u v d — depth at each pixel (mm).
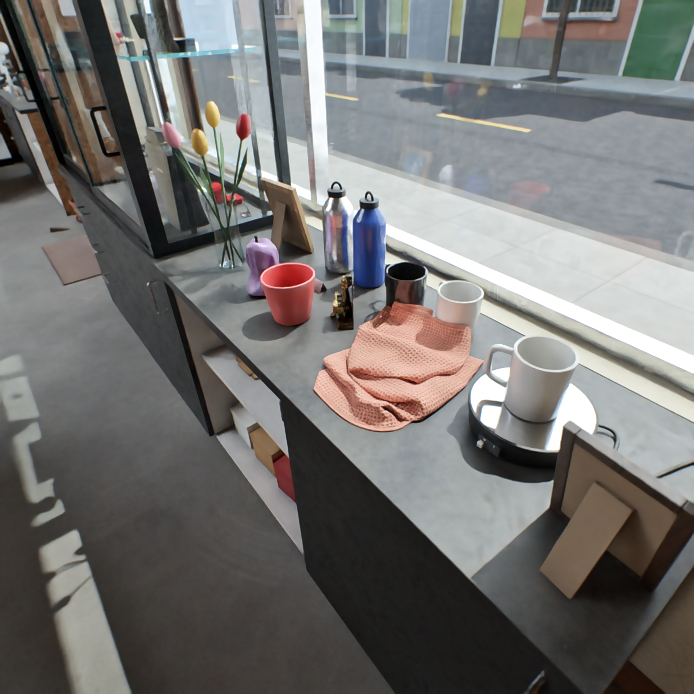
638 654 974
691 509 383
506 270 2684
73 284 2698
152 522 1430
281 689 1071
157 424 1767
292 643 1148
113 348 2174
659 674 948
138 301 1712
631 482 422
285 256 1195
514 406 648
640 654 969
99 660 1130
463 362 801
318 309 983
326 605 1218
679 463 636
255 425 1491
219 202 1477
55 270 2838
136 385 1955
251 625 1184
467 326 839
